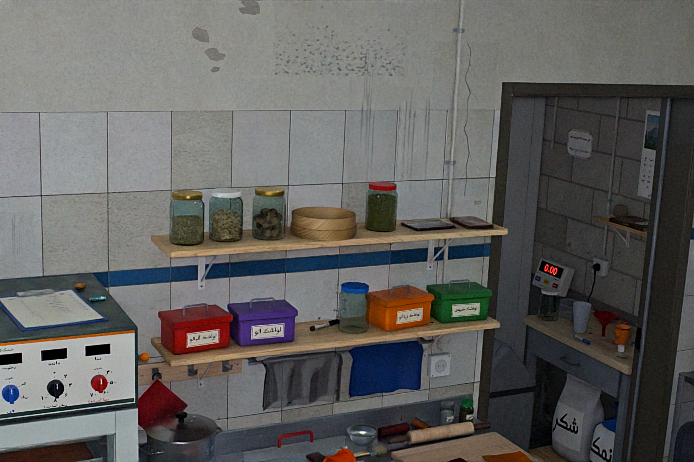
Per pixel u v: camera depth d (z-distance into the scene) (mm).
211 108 3132
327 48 3263
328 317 3484
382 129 3418
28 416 2482
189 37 3052
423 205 3557
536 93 3664
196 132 3127
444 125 3525
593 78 3773
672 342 4260
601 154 5300
